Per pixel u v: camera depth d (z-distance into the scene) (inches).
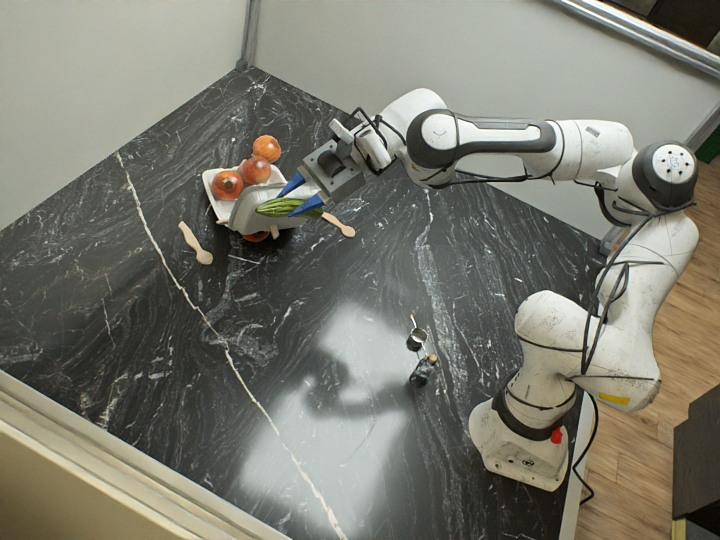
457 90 63.89
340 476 41.63
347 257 55.79
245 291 49.95
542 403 39.88
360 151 40.46
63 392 40.21
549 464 44.15
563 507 44.77
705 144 147.97
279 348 47.17
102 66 48.96
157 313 46.24
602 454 83.40
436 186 41.41
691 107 55.36
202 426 41.29
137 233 50.88
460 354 51.80
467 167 69.66
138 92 55.45
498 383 50.84
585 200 66.13
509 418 42.60
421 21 60.60
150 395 41.73
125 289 46.88
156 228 51.81
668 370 98.10
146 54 53.73
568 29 55.36
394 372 48.66
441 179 40.66
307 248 55.15
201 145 60.58
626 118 58.47
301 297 51.16
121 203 52.59
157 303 46.83
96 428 16.68
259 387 44.45
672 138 57.90
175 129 61.11
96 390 40.92
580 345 36.11
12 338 41.72
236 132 63.48
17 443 16.10
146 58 54.02
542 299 37.50
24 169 46.37
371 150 38.56
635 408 35.89
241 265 51.68
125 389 41.53
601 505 78.02
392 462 43.39
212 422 41.67
